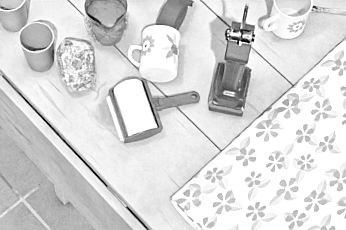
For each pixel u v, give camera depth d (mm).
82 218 2635
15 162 2703
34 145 2126
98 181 1922
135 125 1888
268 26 2077
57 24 2058
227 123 1966
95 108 1970
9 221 2623
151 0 2095
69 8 2078
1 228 2613
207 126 1961
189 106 1980
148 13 2080
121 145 1934
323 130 1961
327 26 2083
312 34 2072
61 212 2641
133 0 2093
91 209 2084
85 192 2014
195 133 1952
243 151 1914
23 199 2654
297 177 1913
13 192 2662
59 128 1946
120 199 1904
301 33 2072
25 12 2004
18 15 1979
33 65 1973
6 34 2042
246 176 1893
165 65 1930
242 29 1738
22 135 2162
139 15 2076
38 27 1949
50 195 2662
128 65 2019
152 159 1922
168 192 1891
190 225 1862
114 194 1908
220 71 1943
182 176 1908
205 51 2042
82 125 1951
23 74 1999
